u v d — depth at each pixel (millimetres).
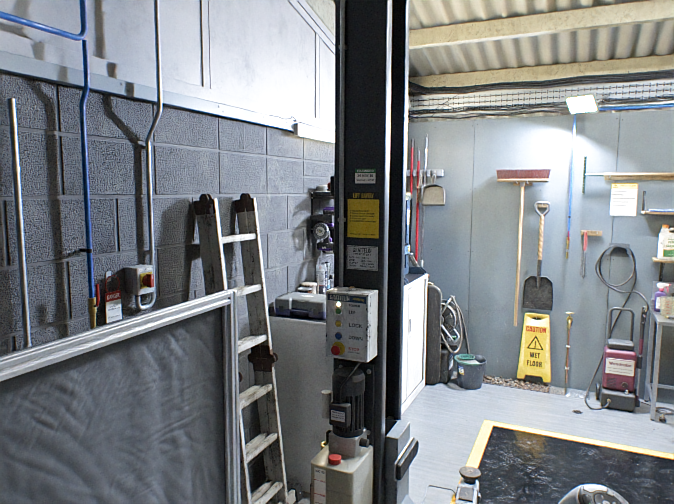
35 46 1767
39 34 1797
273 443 2926
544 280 4813
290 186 3405
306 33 3504
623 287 4589
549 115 4809
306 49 3515
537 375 4888
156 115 2188
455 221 5143
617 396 4356
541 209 4803
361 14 2082
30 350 881
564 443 3810
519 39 4376
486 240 5037
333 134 3783
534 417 4243
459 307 5214
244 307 3000
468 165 5035
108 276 2104
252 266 2861
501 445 3775
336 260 2240
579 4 3816
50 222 1866
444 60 4813
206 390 1359
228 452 1437
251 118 2891
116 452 1089
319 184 3788
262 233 3138
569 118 4629
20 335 1786
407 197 4611
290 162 3389
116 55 2096
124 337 1046
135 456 1139
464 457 3603
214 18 2619
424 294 4810
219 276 2545
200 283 2635
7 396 866
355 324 2106
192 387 1303
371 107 2105
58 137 1881
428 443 3798
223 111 2656
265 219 3152
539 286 4819
